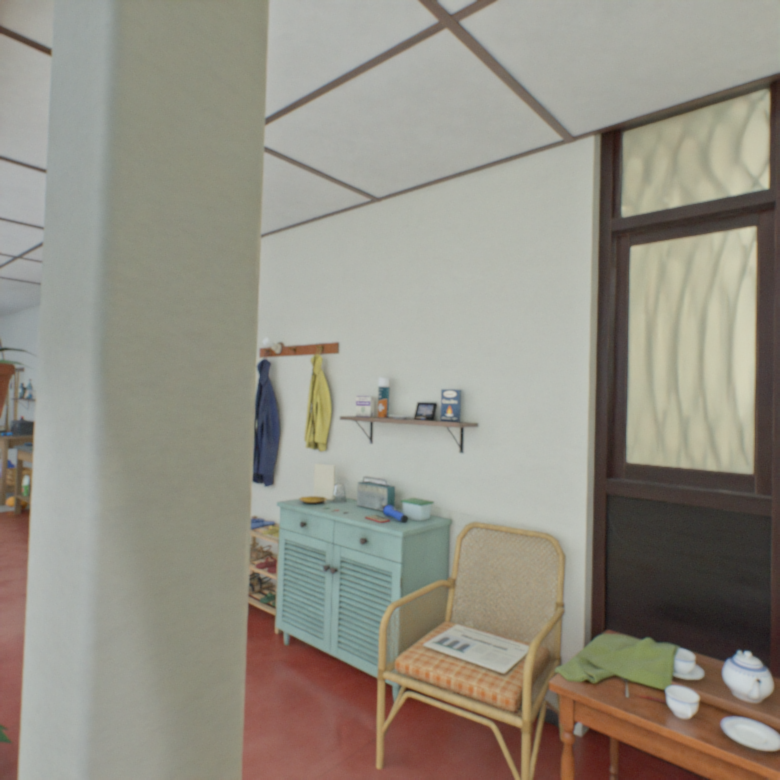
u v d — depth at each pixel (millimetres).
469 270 2813
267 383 3839
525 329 2585
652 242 2352
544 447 2498
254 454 3848
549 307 2508
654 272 2350
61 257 491
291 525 3066
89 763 428
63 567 456
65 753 437
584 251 2407
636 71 1944
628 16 1673
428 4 1632
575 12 1662
